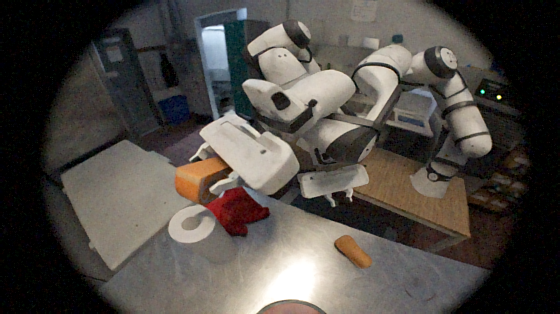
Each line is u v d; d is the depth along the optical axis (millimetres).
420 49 996
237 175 223
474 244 1175
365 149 297
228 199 630
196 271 417
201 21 2447
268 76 418
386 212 1561
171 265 422
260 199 651
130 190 711
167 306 324
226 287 388
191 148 2411
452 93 394
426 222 562
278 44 402
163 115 2969
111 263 426
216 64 3413
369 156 868
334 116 316
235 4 1478
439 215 559
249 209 598
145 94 2511
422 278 387
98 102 891
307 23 1392
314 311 242
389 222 1466
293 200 1405
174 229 302
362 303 351
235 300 360
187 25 1915
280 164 201
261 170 208
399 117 1402
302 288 394
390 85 321
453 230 502
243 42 1460
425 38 1044
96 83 822
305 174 476
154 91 2545
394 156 875
